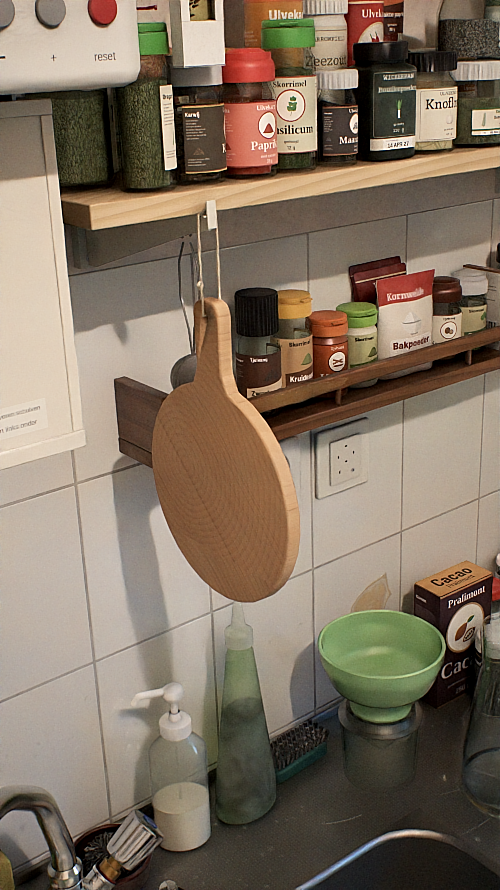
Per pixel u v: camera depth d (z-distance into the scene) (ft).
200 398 2.759
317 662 4.272
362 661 4.029
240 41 3.262
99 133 2.543
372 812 3.835
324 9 2.967
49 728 3.501
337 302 3.808
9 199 2.224
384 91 2.883
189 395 2.797
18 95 2.863
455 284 3.872
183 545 3.026
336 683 3.753
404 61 2.929
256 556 2.739
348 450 4.001
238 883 3.537
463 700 4.453
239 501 2.736
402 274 3.933
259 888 3.513
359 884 3.685
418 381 3.782
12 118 2.181
